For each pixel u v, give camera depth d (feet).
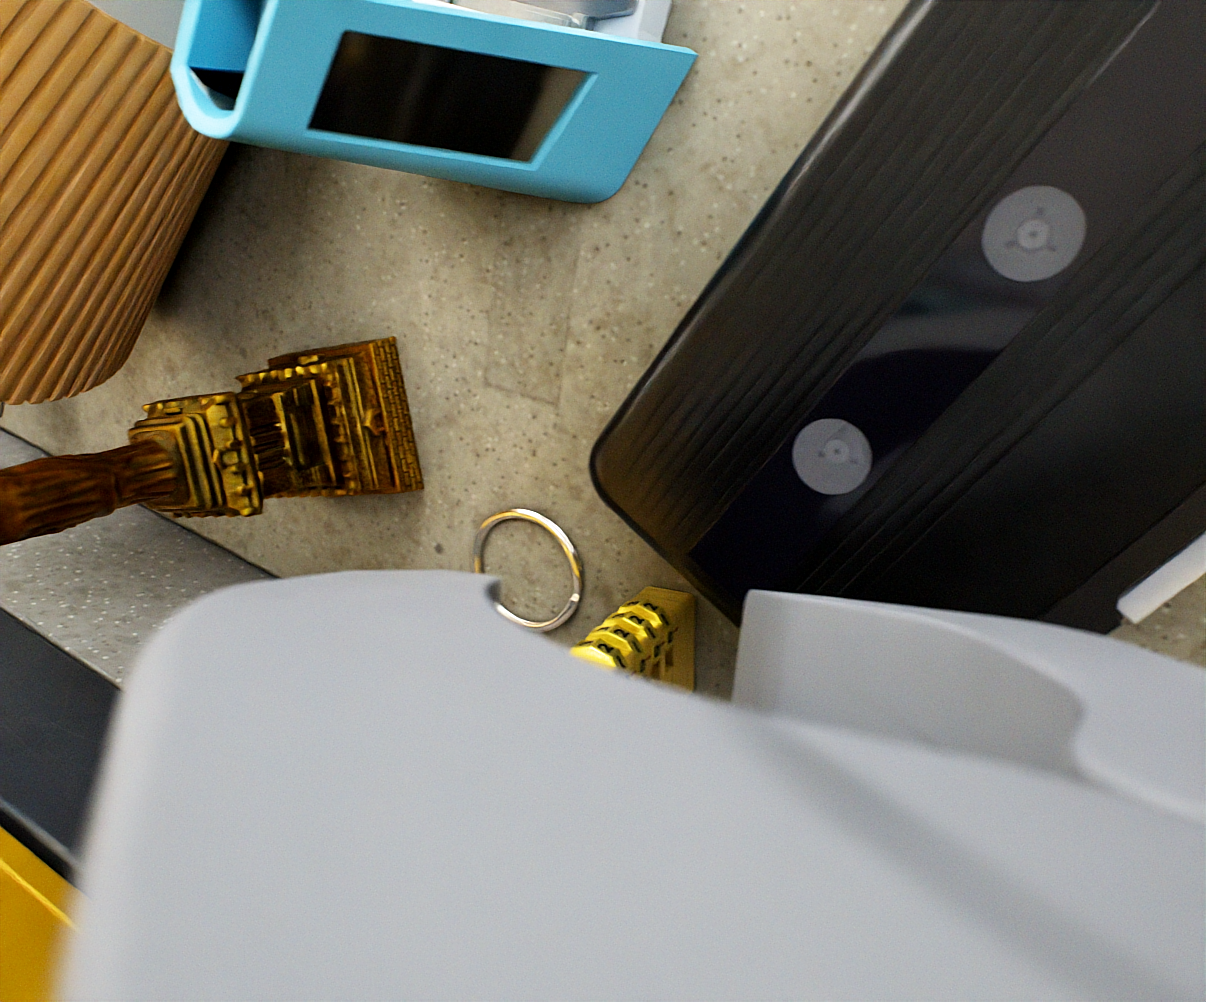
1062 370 0.380
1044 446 0.391
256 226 0.731
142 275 0.660
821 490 0.490
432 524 0.720
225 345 0.787
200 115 0.384
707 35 0.515
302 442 0.636
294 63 0.360
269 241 0.728
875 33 0.472
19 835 0.531
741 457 0.463
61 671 0.654
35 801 0.541
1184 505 0.370
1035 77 0.357
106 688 0.648
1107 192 0.355
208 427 0.569
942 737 0.243
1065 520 0.394
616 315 0.591
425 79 0.412
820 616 0.303
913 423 0.416
